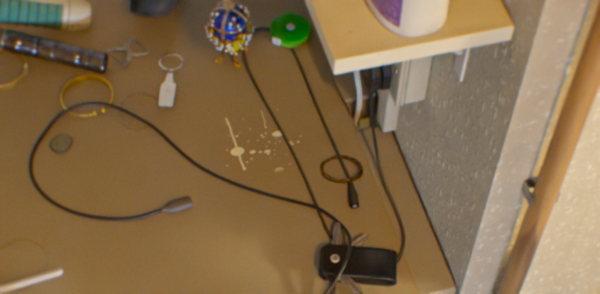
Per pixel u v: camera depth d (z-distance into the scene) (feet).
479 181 3.227
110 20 4.294
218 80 4.137
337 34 2.670
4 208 3.782
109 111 4.037
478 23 2.705
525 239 3.283
